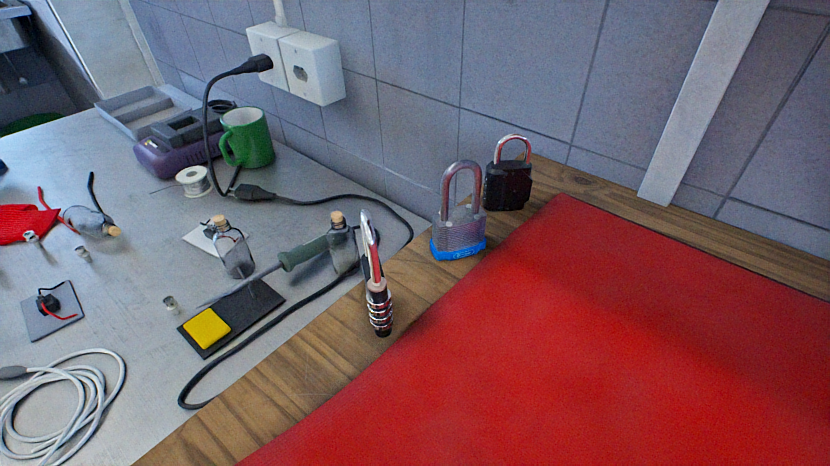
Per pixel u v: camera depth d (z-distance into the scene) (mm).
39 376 488
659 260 348
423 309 323
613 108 404
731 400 255
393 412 244
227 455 246
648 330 293
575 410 251
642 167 415
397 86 582
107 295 578
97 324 542
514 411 250
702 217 396
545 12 398
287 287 581
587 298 315
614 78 389
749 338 289
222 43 848
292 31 654
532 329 295
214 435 255
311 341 304
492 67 467
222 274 603
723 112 346
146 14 1024
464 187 601
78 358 504
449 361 275
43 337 528
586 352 280
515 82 458
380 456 221
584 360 276
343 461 215
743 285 328
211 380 479
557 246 360
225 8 770
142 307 561
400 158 664
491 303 313
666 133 373
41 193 760
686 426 244
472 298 317
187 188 736
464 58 485
